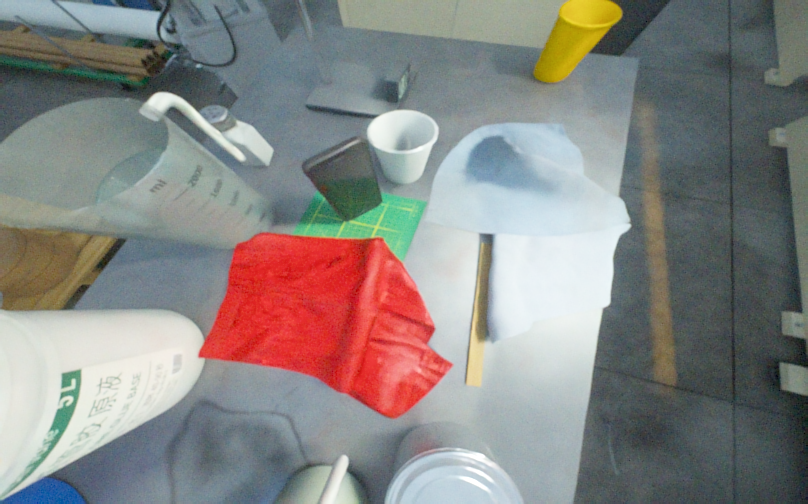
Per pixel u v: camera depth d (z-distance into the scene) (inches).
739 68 57.87
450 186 13.56
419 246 12.60
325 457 9.88
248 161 14.19
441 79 16.32
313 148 14.96
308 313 11.44
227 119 11.36
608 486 34.45
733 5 64.97
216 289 12.36
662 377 38.39
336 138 15.13
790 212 46.01
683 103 55.35
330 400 10.53
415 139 12.38
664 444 35.67
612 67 15.96
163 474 9.95
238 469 9.89
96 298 12.51
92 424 7.06
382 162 11.91
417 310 10.90
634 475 34.70
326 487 7.11
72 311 8.65
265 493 9.58
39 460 6.12
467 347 10.95
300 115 15.87
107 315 9.10
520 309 10.57
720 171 49.44
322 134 15.28
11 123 63.31
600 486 34.49
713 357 38.95
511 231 11.75
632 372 38.80
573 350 10.71
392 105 15.17
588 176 13.45
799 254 42.07
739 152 50.64
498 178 12.59
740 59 58.78
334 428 10.19
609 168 13.55
